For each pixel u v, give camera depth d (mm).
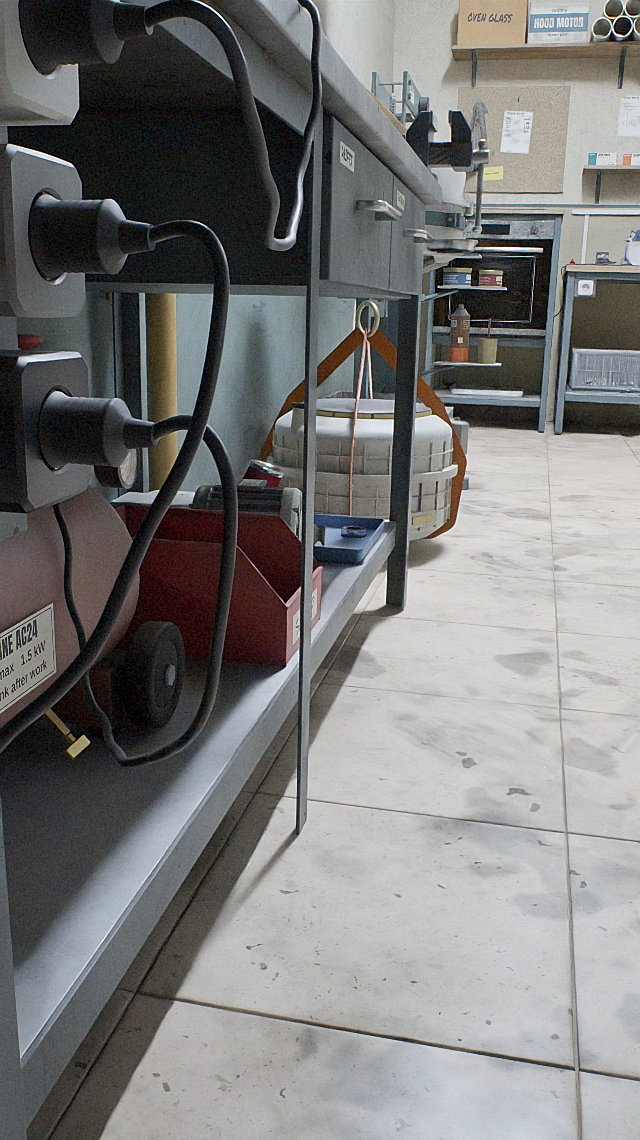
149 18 401
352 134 1156
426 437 2395
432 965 948
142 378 2331
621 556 2591
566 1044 847
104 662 986
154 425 449
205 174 1048
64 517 896
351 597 1557
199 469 2789
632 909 1045
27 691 779
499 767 1367
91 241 419
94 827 828
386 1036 855
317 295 1042
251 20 704
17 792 884
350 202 1135
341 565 1699
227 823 1201
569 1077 810
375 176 1283
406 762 1376
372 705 1572
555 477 3825
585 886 1086
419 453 2392
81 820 839
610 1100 786
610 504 3305
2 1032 485
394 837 1179
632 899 1063
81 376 479
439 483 2475
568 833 1200
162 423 447
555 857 1143
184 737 546
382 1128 754
